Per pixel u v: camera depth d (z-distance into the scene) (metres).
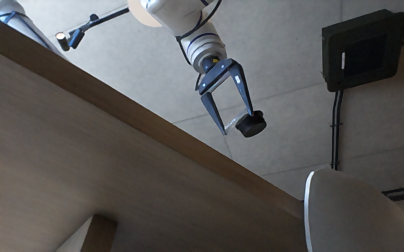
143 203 0.334
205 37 0.603
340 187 0.399
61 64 0.228
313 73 2.691
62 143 0.259
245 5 2.248
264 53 2.553
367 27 2.074
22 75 0.205
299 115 3.085
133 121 0.246
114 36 2.472
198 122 3.202
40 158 0.277
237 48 2.524
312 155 3.571
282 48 2.511
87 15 2.339
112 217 0.362
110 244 0.345
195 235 0.394
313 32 2.394
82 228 0.364
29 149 0.267
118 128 0.243
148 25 1.981
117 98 0.251
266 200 0.323
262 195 0.323
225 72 0.578
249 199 0.321
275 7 2.252
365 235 0.369
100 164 0.281
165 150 0.263
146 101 3.000
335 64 2.311
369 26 2.099
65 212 0.356
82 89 0.227
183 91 2.891
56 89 0.214
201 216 0.354
